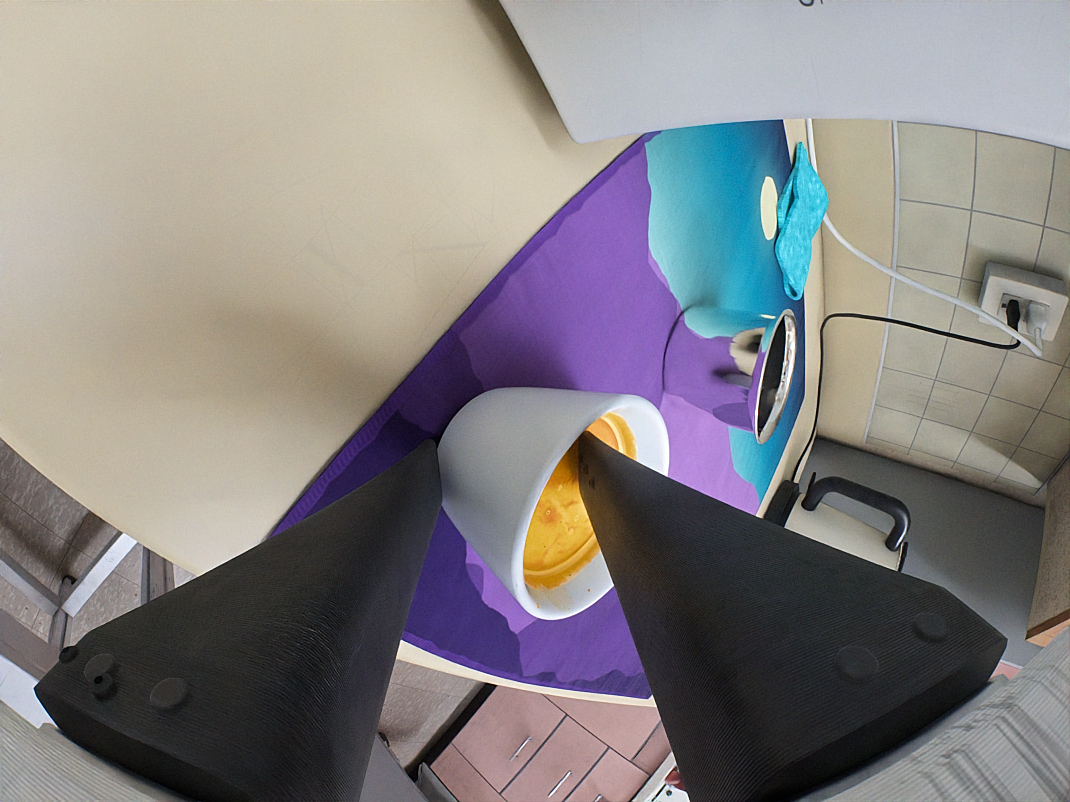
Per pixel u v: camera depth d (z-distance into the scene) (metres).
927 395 0.510
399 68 0.090
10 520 0.455
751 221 0.265
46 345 0.052
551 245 0.141
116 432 0.067
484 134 0.113
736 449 0.344
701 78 0.077
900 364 0.516
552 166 0.134
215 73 0.061
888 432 0.628
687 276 0.212
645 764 1.167
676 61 0.077
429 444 0.109
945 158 0.274
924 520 0.564
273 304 0.088
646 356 0.200
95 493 0.064
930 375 0.483
